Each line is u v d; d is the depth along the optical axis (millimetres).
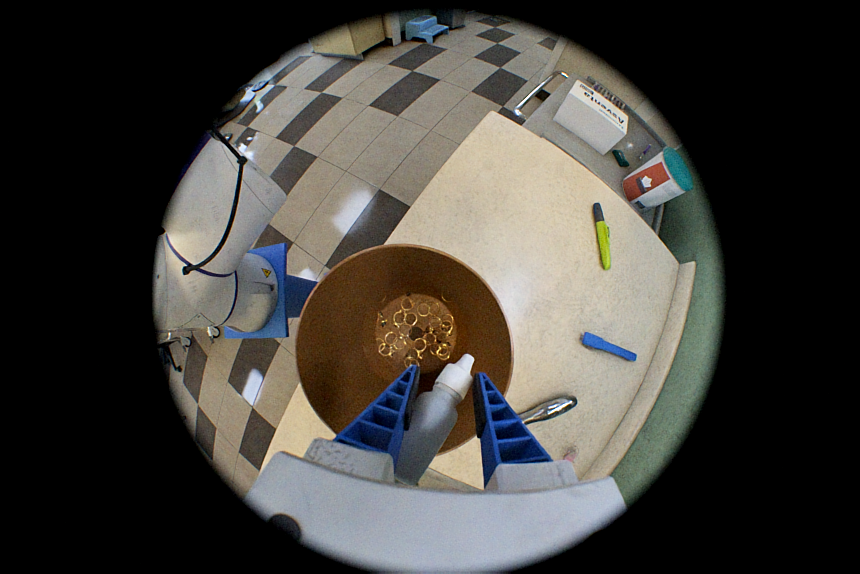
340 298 212
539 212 348
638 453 244
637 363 335
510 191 349
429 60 1387
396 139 1302
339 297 209
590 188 357
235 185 201
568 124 413
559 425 323
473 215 343
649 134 453
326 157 1279
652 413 271
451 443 165
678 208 407
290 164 1268
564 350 332
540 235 345
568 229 348
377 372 289
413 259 204
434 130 1316
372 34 1155
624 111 455
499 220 345
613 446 301
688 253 338
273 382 1158
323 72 1355
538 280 339
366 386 247
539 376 328
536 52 1468
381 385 271
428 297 325
